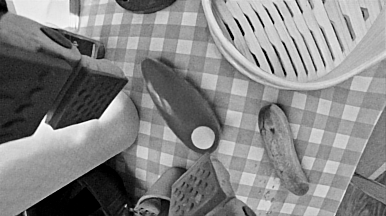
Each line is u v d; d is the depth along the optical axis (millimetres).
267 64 217
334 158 224
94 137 181
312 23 192
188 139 225
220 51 246
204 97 252
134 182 315
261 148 252
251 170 260
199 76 258
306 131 231
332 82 159
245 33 218
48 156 117
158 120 284
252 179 261
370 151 250
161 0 232
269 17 221
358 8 178
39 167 110
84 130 166
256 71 179
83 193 293
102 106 59
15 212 109
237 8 214
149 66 239
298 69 207
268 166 252
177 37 257
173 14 253
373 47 158
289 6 197
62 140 134
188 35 253
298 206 248
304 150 235
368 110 204
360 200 868
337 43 188
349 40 184
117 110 238
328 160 227
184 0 246
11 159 95
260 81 225
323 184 233
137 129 289
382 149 237
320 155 229
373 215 867
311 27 193
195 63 257
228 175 58
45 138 117
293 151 207
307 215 246
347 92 207
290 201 250
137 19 268
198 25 247
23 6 296
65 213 242
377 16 176
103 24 285
